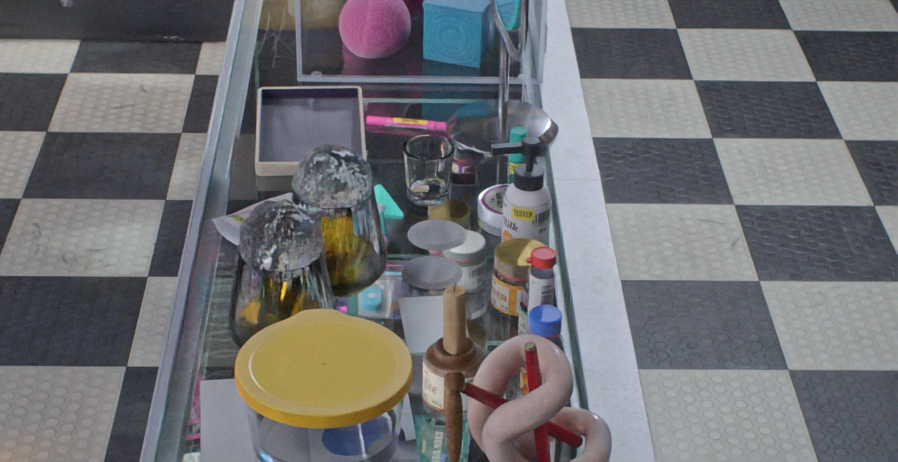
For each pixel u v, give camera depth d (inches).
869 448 112.47
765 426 114.22
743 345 122.24
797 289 128.71
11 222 134.14
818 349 122.04
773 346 122.22
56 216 135.09
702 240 134.43
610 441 49.82
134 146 145.23
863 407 116.29
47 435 111.48
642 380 118.31
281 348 50.67
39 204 136.60
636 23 169.46
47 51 160.65
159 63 159.06
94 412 113.69
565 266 60.34
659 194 140.47
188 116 150.15
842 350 122.01
